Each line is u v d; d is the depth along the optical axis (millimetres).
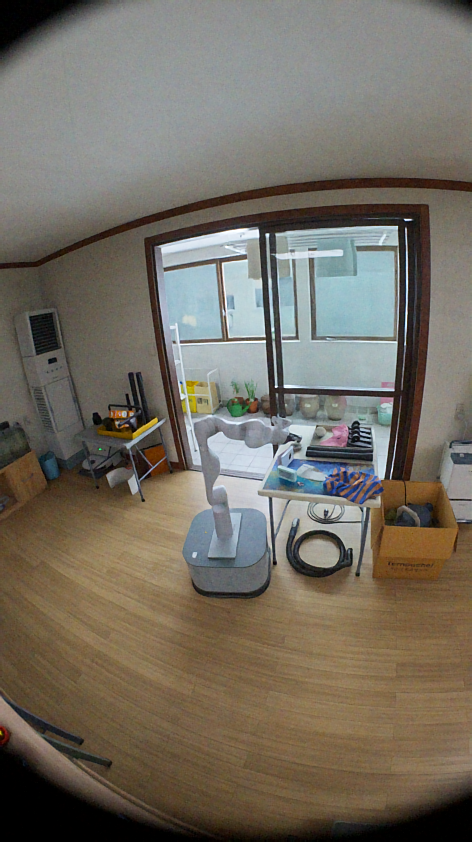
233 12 320
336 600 1372
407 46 397
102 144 818
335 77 584
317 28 379
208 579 1373
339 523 1952
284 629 1232
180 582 1526
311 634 1193
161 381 2441
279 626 1251
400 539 1314
